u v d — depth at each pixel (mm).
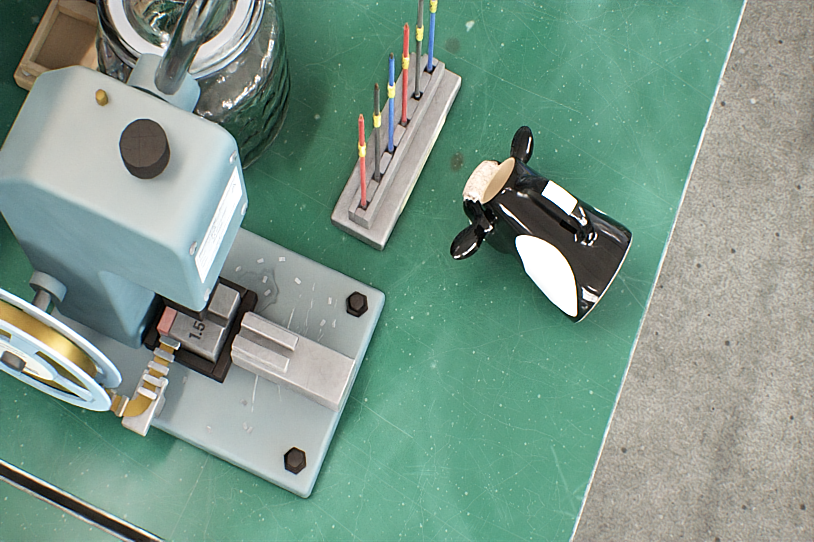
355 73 977
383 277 930
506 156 959
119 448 890
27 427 893
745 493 1684
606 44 988
